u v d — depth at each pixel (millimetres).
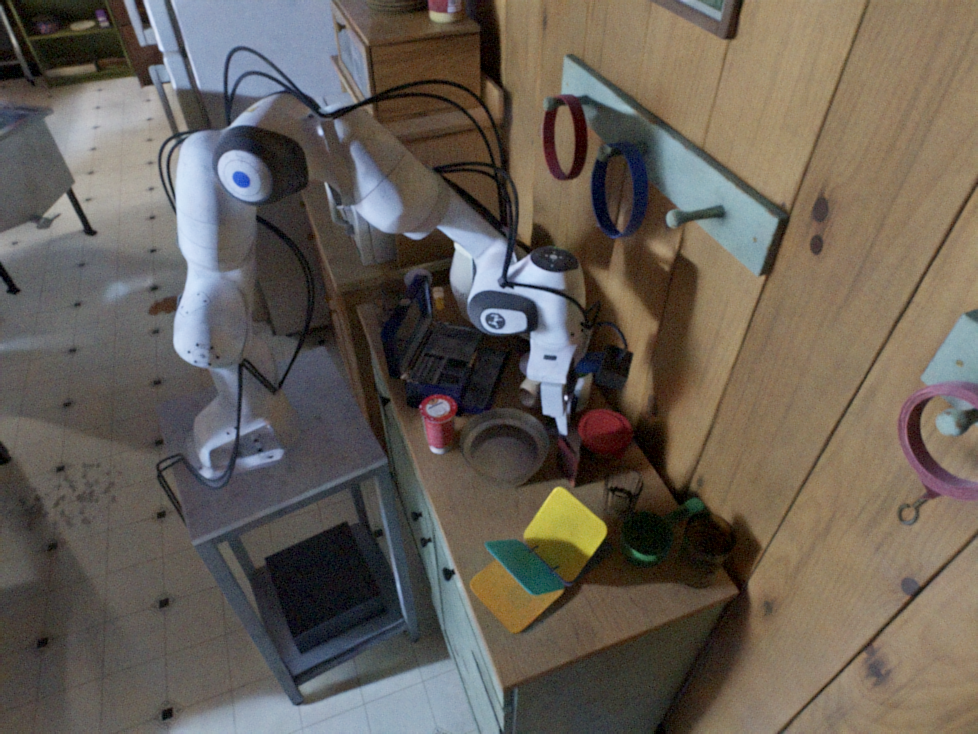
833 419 816
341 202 924
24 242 3375
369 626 1774
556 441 1320
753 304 903
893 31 615
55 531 2160
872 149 667
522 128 1501
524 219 1637
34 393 2608
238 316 1046
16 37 4788
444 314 1606
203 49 1982
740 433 1008
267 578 1875
